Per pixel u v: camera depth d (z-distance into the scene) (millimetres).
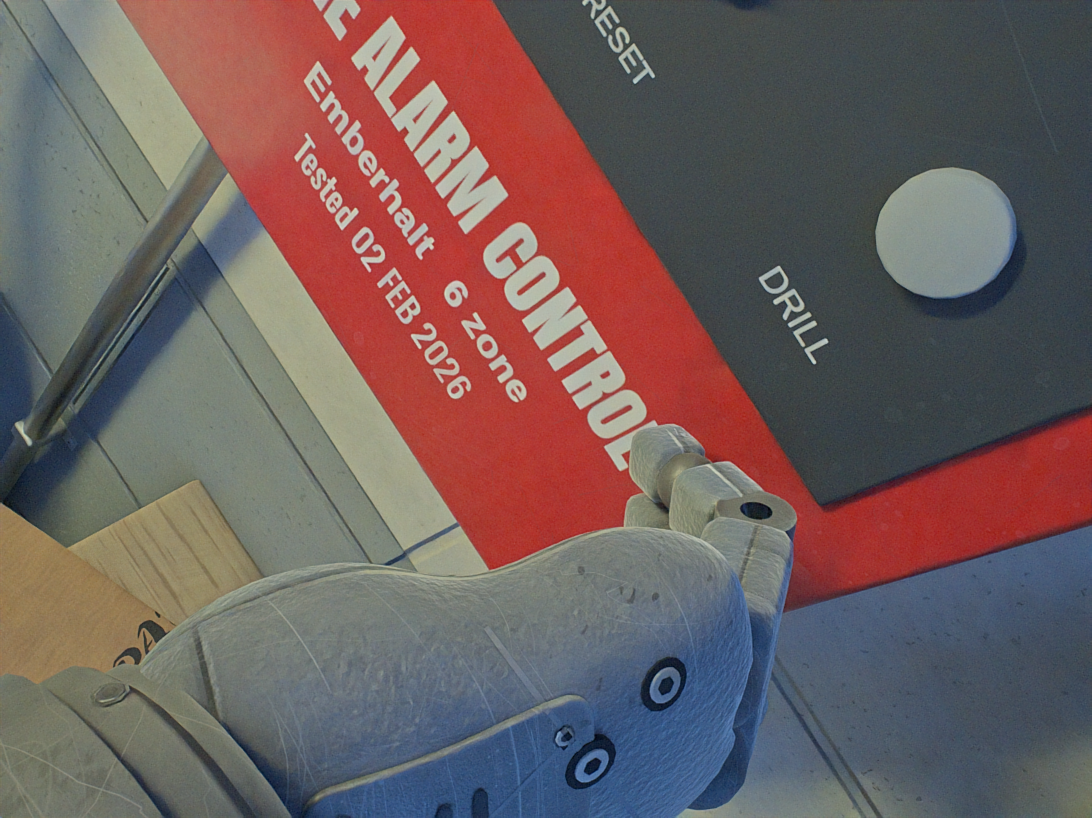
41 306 600
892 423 203
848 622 335
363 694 107
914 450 202
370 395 442
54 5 465
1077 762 304
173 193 421
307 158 279
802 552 232
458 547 449
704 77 196
